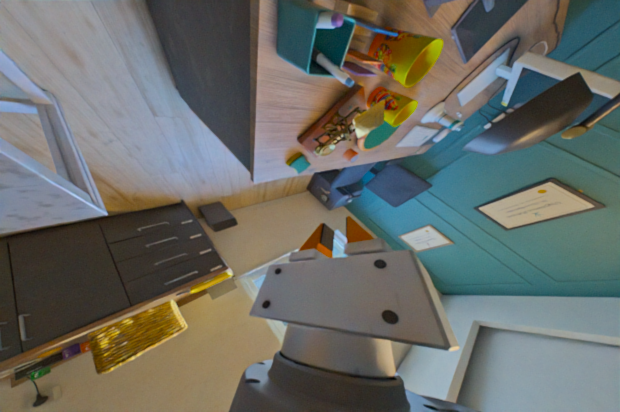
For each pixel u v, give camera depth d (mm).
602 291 1089
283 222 1999
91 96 612
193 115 833
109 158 821
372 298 72
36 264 838
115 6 481
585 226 1011
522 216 1178
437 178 1452
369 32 287
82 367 934
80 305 794
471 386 1116
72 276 849
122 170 903
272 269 130
